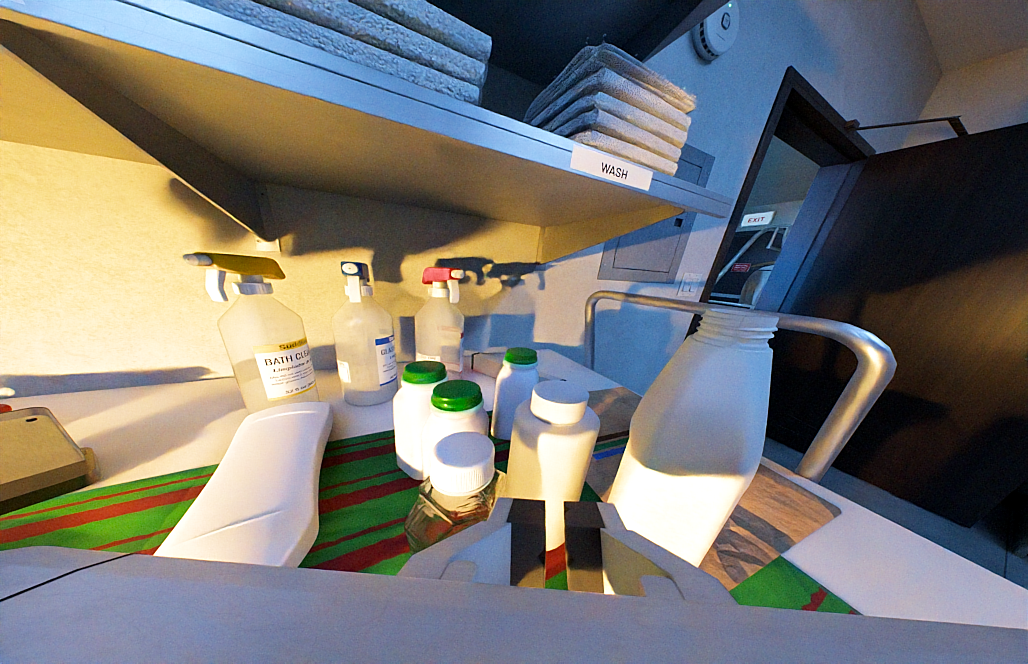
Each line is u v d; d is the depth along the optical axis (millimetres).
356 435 359
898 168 1196
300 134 248
